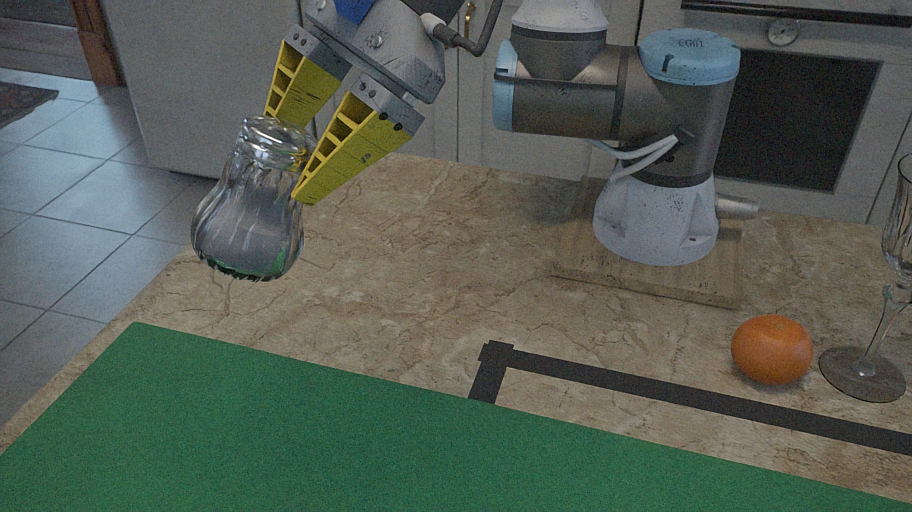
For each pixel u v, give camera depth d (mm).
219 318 720
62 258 2002
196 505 552
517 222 849
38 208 2194
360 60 409
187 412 622
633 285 746
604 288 755
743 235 828
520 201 884
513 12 1667
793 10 1417
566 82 686
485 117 1839
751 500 555
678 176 718
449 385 650
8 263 1985
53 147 2483
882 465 585
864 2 1428
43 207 2200
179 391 641
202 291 752
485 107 1823
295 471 575
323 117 1973
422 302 738
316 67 429
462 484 565
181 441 599
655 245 745
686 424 616
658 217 736
